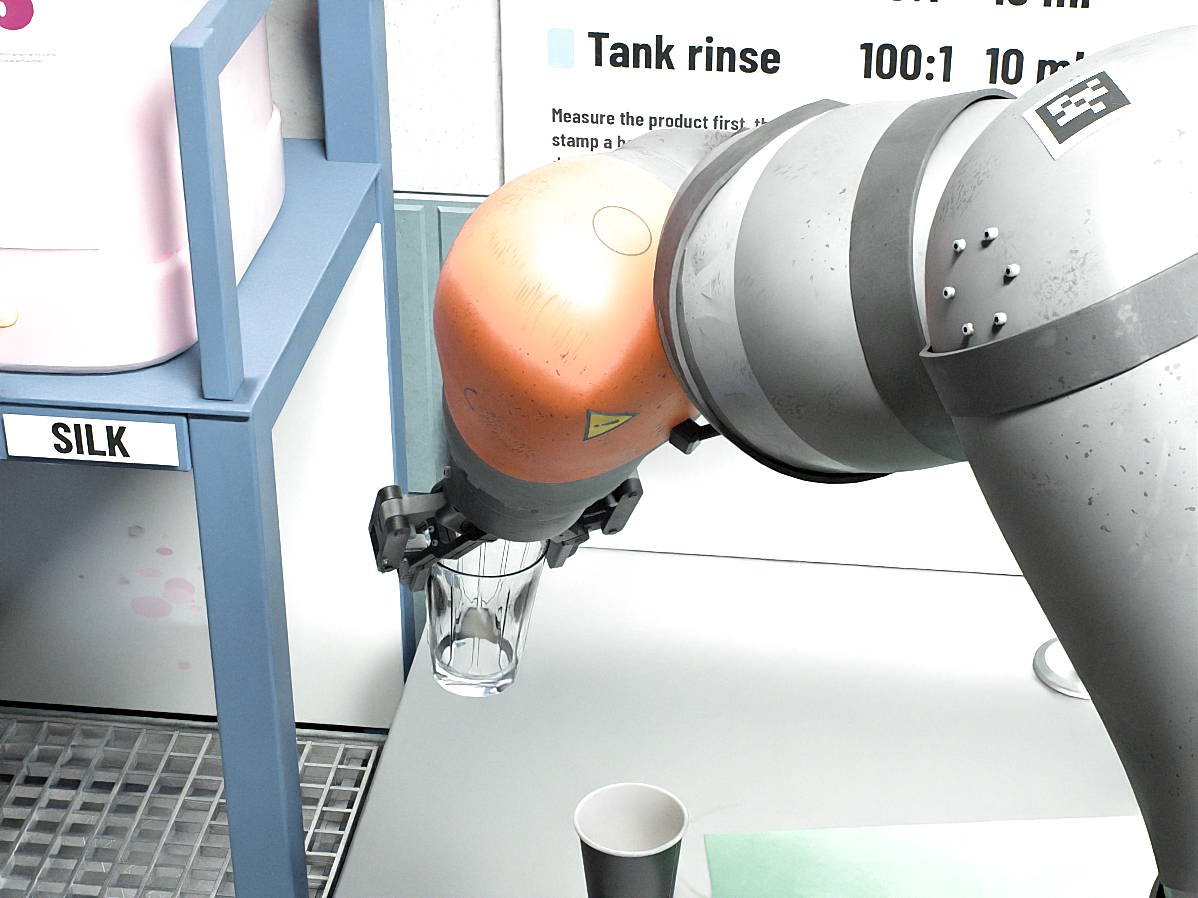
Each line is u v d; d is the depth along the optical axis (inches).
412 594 66.40
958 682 59.58
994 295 26.26
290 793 53.37
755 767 56.60
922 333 31.85
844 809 55.22
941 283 27.22
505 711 58.56
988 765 56.65
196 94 45.07
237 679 51.42
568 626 61.77
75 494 64.61
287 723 52.69
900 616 62.13
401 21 58.94
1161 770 27.27
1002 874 53.17
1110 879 53.01
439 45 59.13
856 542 63.86
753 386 33.94
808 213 32.76
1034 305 25.86
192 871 62.21
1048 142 26.19
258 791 52.86
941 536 63.44
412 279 62.39
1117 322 25.26
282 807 53.01
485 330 39.40
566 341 38.69
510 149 59.92
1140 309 25.23
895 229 31.88
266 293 52.58
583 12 57.91
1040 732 57.77
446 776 56.33
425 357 63.47
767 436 34.76
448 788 55.93
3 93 46.29
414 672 60.00
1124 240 25.38
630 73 58.52
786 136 34.25
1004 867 53.37
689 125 58.99
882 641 61.14
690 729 57.91
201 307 47.29
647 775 56.34
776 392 33.62
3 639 67.31
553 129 59.49
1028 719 58.23
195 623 66.21
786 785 56.00
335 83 57.95
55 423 48.63
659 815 52.22
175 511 64.48
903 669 60.07
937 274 27.35
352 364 61.57
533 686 59.47
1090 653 27.28
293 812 53.77
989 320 26.35
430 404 64.22
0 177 47.18
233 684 51.50
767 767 56.60
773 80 58.15
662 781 56.14
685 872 53.30
